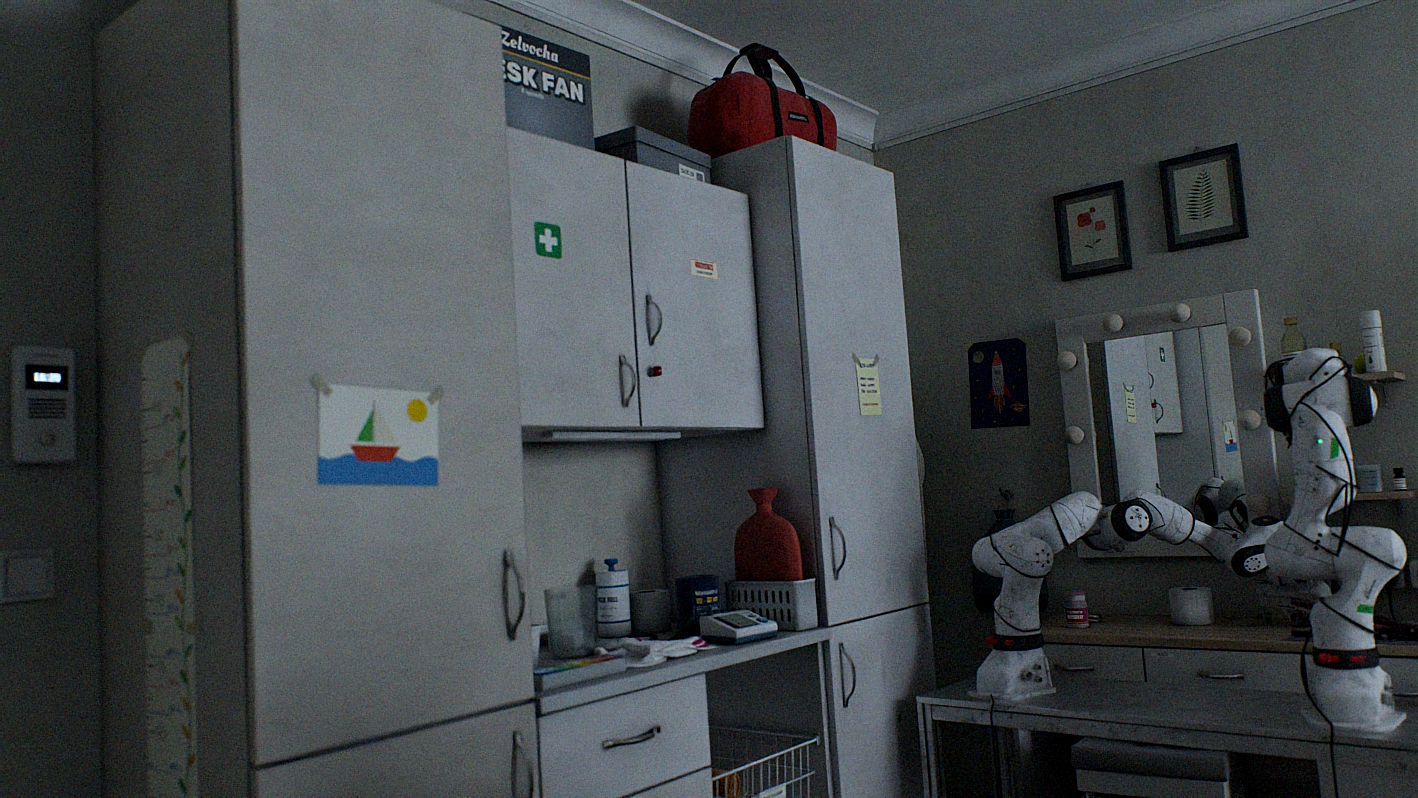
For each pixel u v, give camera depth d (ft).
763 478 8.839
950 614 12.436
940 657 12.502
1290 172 10.277
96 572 6.000
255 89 5.187
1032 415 11.866
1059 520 9.042
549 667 6.524
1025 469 11.901
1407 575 9.561
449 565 5.745
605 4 9.537
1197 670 9.295
